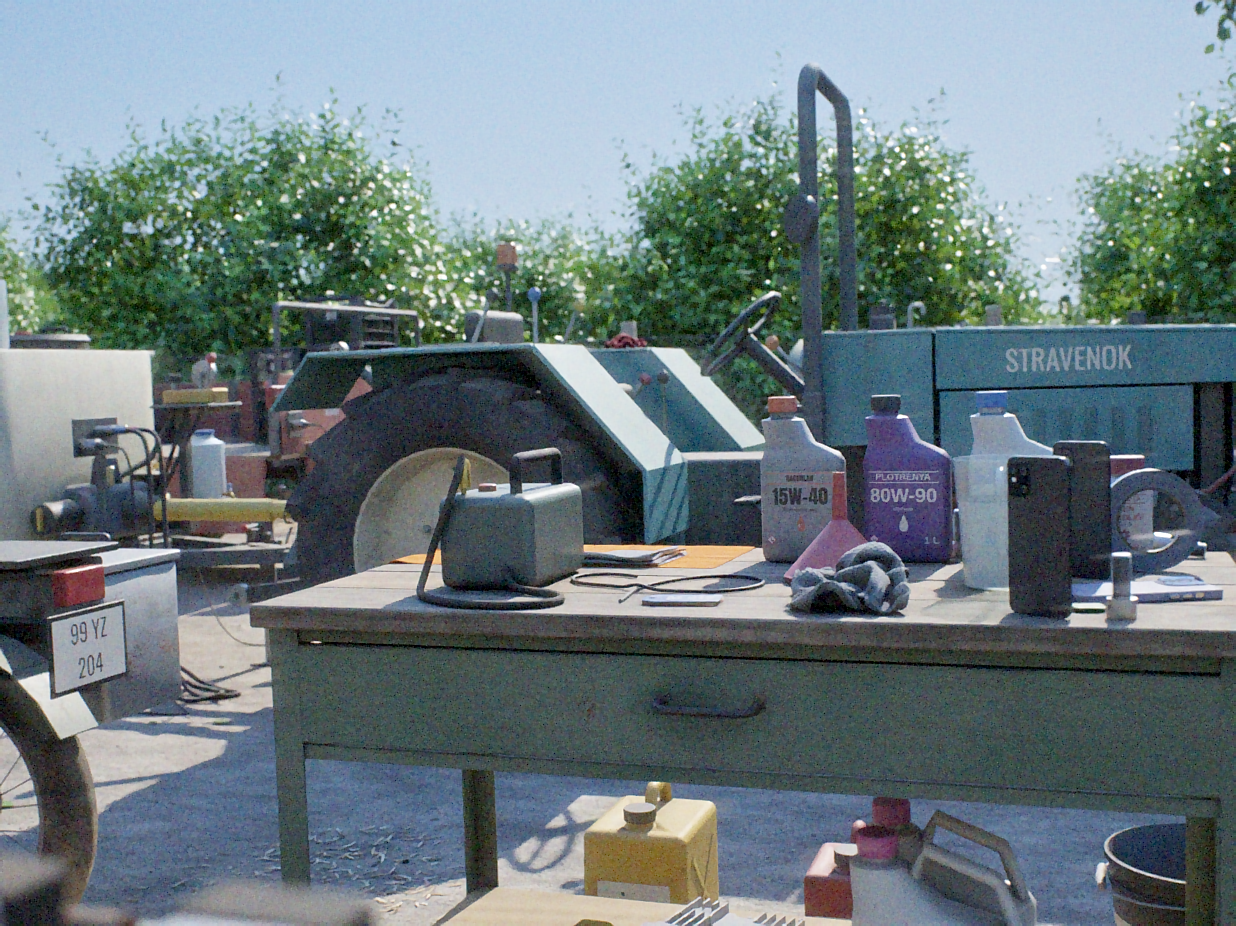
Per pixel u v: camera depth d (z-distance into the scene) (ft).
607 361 16.475
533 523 5.651
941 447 13.225
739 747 4.983
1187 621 4.551
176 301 44.121
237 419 30.480
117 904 9.492
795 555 6.243
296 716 5.565
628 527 13.226
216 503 16.892
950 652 4.733
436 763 5.394
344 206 43.342
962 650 4.654
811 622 4.806
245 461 23.832
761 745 4.956
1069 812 10.816
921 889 5.067
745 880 9.573
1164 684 4.506
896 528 6.122
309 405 14.420
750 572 6.010
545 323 61.332
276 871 10.055
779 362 14.608
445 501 5.689
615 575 6.016
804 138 13.239
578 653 5.180
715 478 14.382
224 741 13.841
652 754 5.091
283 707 5.582
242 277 41.739
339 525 13.733
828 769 4.884
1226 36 27.042
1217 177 38.911
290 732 5.580
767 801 11.326
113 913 1.394
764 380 38.530
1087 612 4.762
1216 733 4.465
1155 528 11.476
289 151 44.473
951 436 13.186
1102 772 4.587
